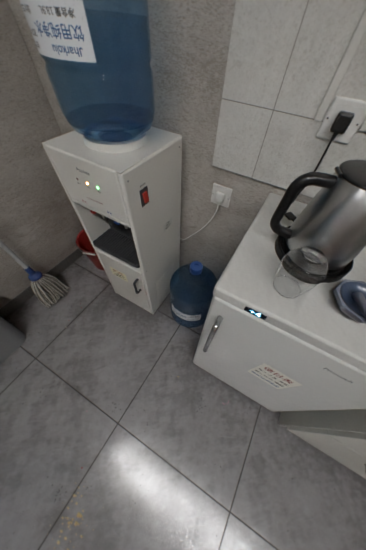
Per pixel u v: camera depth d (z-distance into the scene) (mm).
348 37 422
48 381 1049
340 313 426
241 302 436
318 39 442
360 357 375
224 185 808
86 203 719
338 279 468
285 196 405
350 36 420
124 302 1342
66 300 1327
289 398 722
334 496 858
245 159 692
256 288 452
